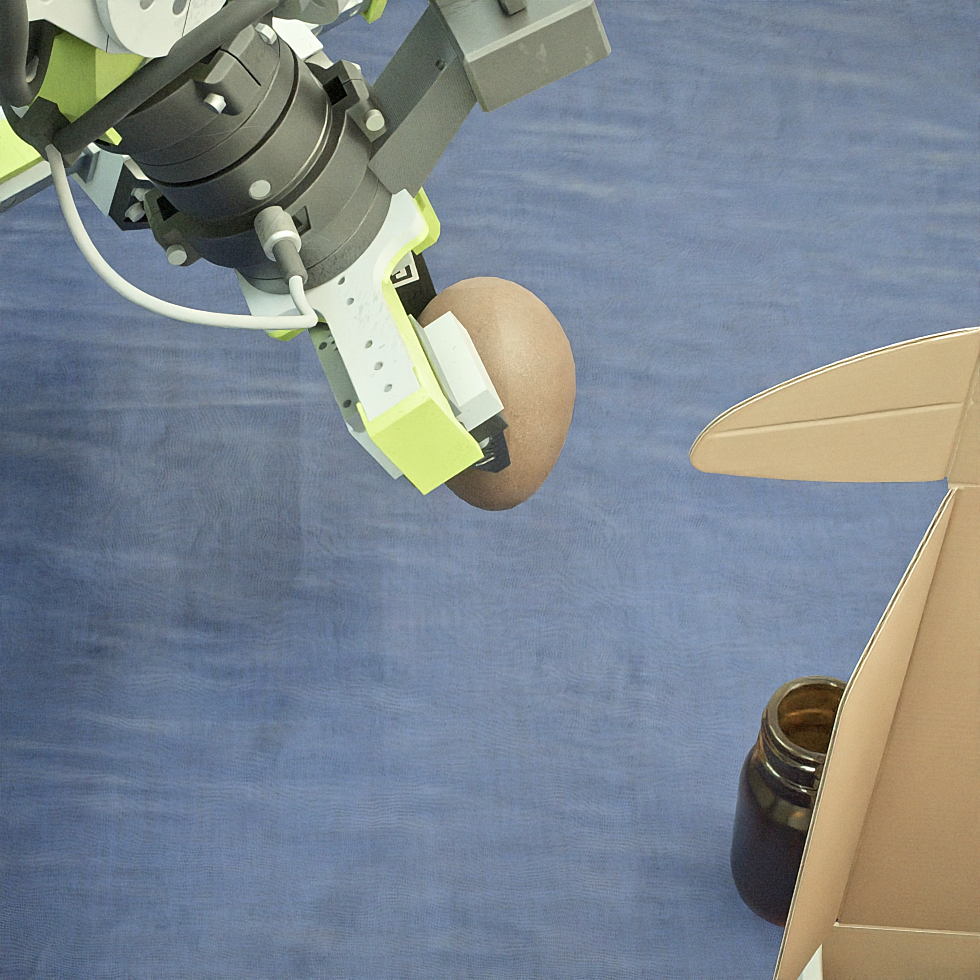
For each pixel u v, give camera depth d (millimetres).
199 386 1032
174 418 1018
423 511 983
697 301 1071
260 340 1052
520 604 949
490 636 937
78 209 1111
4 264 1085
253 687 919
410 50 733
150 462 1000
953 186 1128
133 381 1033
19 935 842
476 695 917
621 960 837
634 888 858
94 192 867
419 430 701
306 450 1006
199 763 894
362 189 731
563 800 884
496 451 794
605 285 1078
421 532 975
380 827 875
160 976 831
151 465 999
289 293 744
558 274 1083
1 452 1004
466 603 949
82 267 1084
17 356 1043
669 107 1167
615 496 989
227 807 880
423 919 848
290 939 842
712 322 1062
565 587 955
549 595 952
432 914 849
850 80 1183
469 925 846
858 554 968
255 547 968
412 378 701
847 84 1181
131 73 667
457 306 809
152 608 946
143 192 845
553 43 712
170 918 847
